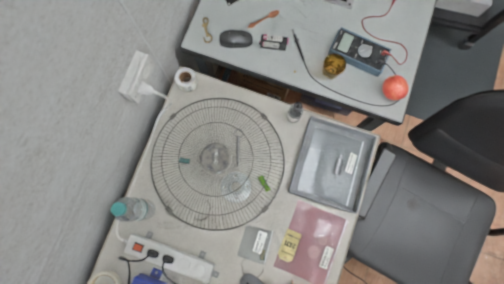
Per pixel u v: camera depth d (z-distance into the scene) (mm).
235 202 1046
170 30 1063
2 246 646
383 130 1879
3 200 606
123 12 773
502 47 1987
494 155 1113
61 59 627
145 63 892
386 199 1360
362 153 1083
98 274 980
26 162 630
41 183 695
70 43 636
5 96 532
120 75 857
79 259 991
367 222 1345
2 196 600
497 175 1184
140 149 1160
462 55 1972
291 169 1073
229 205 986
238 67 1086
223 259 1017
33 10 528
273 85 1698
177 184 1058
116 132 943
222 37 1071
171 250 988
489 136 1050
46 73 602
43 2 542
